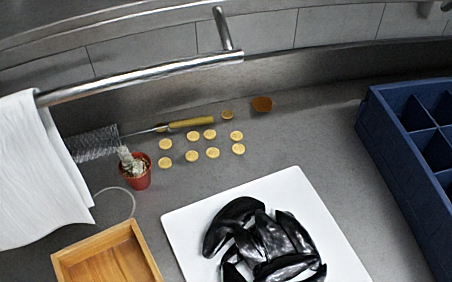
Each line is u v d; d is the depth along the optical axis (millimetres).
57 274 574
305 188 677
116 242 637
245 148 746
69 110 715
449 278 564
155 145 757
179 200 693
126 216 681
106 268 622
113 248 639
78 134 781
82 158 725
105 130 717
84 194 462
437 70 862
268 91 815
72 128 759
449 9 663
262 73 764
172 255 643
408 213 644
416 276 609
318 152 737
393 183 670
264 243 604
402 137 603
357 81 836
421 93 691
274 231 615
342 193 690
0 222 393
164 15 313
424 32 763
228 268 592
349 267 606
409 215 642
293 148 743
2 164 331
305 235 616
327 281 603
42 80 652
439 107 733
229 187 703
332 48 745
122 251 635
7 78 621
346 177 707
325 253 625
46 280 626
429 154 687
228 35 316
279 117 783
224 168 724
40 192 390
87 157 728
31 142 327
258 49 725
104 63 662
